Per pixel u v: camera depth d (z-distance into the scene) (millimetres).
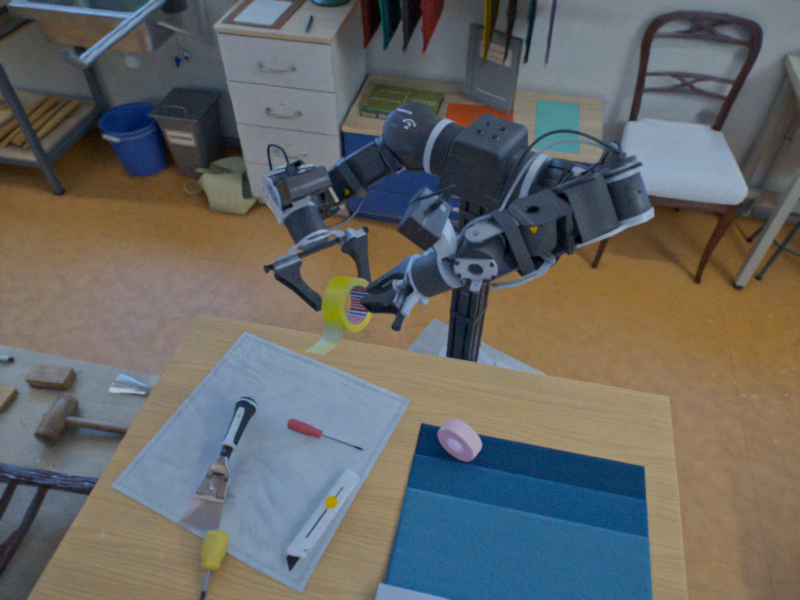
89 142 3206
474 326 1354
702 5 2228
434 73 2643
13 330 2333
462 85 2626
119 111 2962
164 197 2893
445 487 952
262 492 947
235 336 1160
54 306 2418
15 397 1478
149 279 2522
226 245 2666
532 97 2559
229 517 920
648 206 788
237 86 2370
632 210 782
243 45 2238
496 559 876
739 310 2419
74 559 878
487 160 1002
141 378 1518
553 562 874
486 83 2448
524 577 859
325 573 866
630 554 882
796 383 2182
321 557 881
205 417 1038
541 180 1044
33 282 2507
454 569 866
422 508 927
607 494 946
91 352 2263
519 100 2542
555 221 757
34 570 1204
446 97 2556
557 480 962
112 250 2641
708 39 2270
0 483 1327
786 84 2308
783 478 1934
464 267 754
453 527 908
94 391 1491
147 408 1051
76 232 2720
